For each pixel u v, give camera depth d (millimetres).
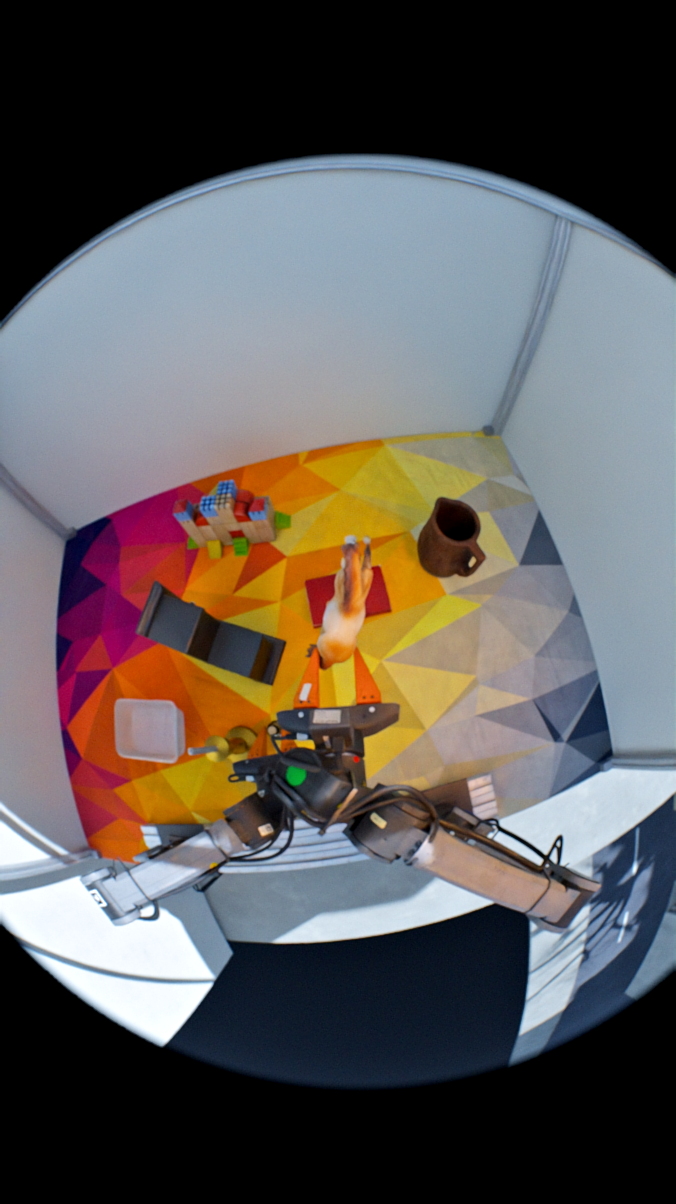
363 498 919
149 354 481
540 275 384
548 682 789
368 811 343
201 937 1067
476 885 288
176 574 862
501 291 469
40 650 721
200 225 183
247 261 339
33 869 326
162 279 296
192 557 875
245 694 782
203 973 841
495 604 842
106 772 713
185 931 986
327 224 278
